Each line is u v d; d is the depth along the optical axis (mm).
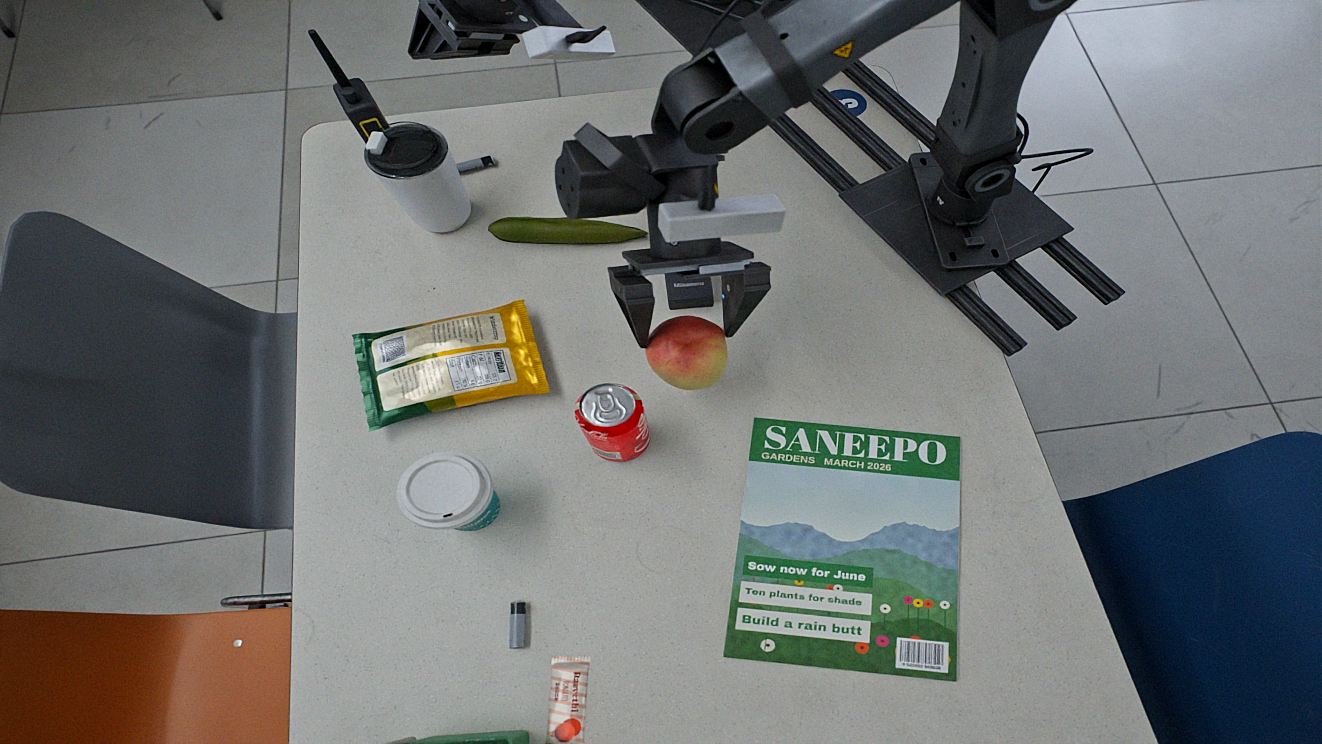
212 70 2039
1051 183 1887
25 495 1568
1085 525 1089
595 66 2044
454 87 2014
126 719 965
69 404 868
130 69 2039
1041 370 1681
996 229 909
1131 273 1782
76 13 2120
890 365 876
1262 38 2083
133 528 1540
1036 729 723
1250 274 1781
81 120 1967
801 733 721
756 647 747
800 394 862
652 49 2069
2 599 1485
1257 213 1851
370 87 2014
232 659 1024
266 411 1152
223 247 1812
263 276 1779
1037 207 934
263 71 2038
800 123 1021
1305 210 1854
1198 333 1718
